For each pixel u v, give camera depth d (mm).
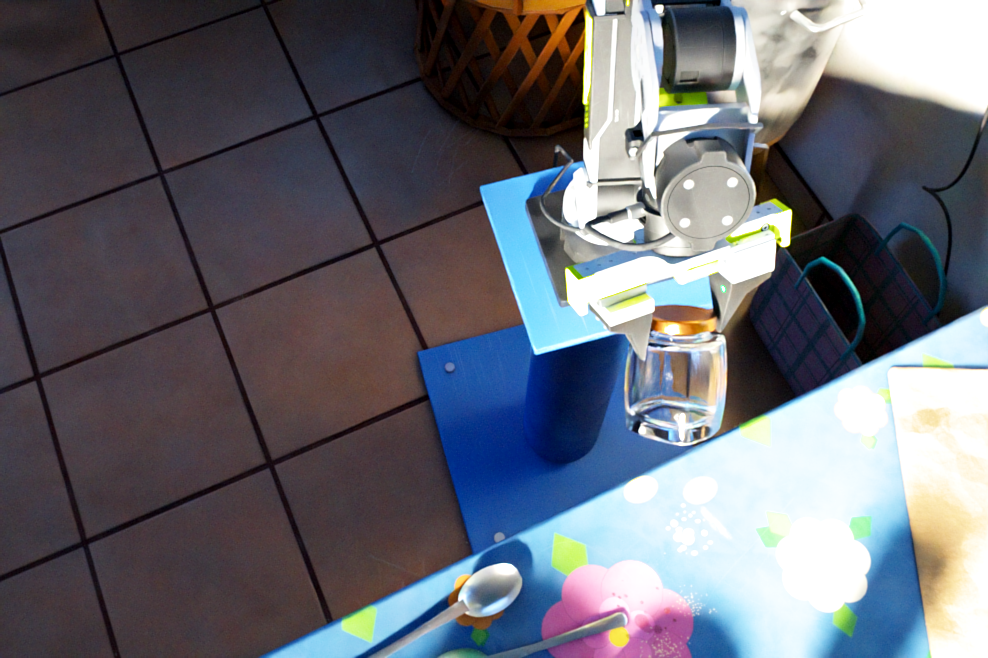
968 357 982
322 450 1737
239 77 2087
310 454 1734
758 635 870
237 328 1838
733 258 756
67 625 1612
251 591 1634
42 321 1846
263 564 1653
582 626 874
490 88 1900
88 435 1750
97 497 1703
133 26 2147
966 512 914
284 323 1842
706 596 884
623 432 1735
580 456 1701
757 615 877
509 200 1165
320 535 1674
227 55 2112
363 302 1860
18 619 1616
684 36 633
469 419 1746
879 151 1627
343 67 2097
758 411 1765
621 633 871
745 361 1806
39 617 1617
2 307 1859
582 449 1665
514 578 884
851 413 957
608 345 1260
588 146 950
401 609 880
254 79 2085
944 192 1518
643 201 728
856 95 1623
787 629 872
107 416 1766
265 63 2103
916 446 941
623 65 902
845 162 1728
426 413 1766
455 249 1908
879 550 901
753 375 1795
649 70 626
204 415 1766
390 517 1686
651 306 749
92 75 2091
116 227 1932
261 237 1921
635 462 1712
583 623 875
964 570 892
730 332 1831
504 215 1156
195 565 1653
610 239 692
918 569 892
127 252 1908
